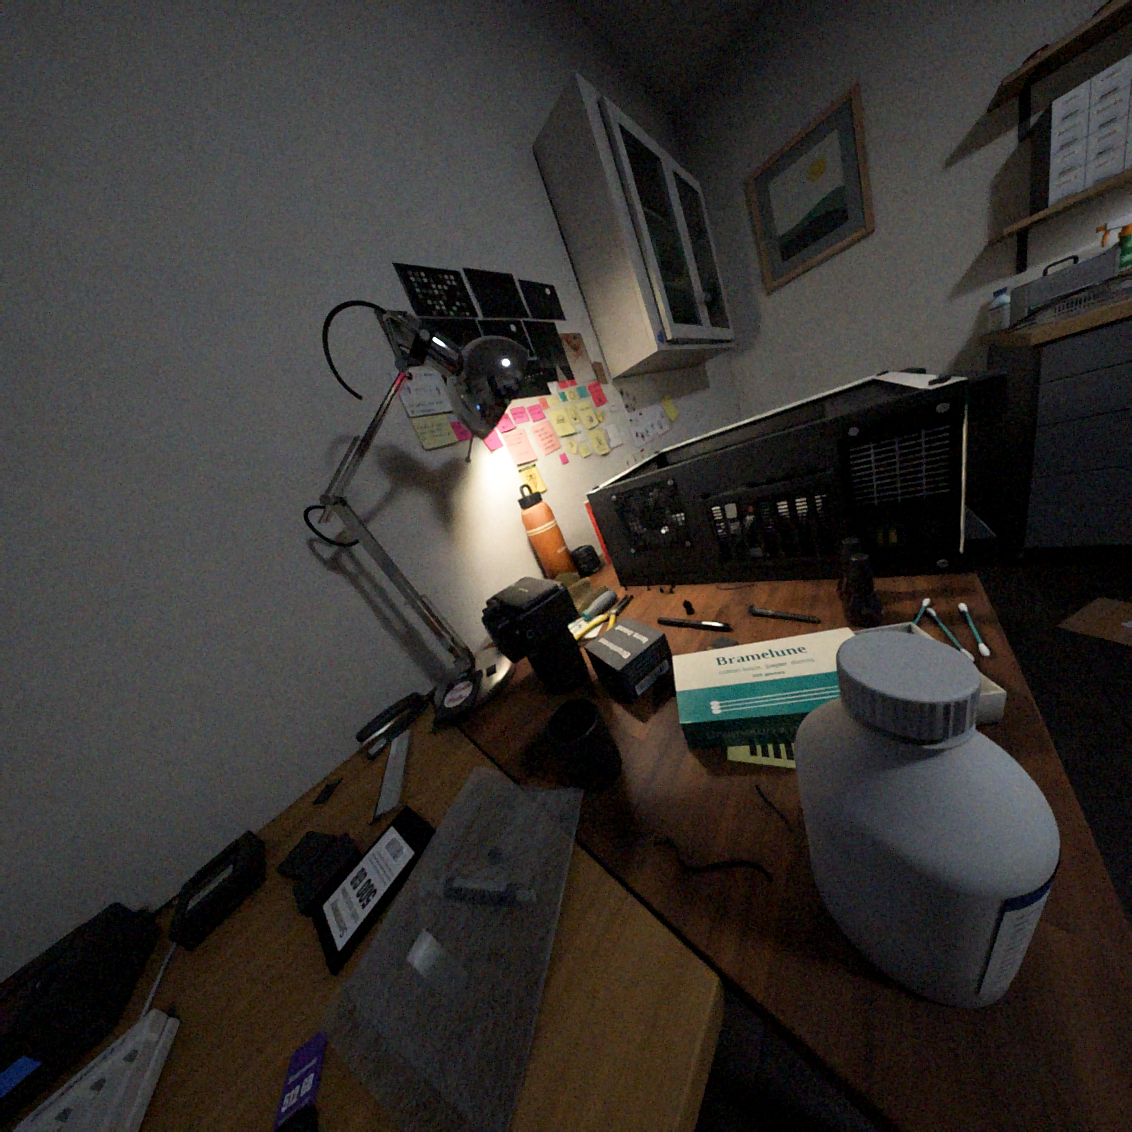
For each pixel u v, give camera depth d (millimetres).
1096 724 632
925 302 1210
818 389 1577
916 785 91
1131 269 854
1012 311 1013
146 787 323
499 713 404
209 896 273
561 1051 142
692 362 1255
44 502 286
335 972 204
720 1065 466
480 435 438
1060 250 962
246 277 394
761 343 1637
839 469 325
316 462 446
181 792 341
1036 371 841
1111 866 474
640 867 198
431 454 566
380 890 243
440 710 412
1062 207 848
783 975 137
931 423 267
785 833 184
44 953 243
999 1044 102
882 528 327
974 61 894
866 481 329
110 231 315
